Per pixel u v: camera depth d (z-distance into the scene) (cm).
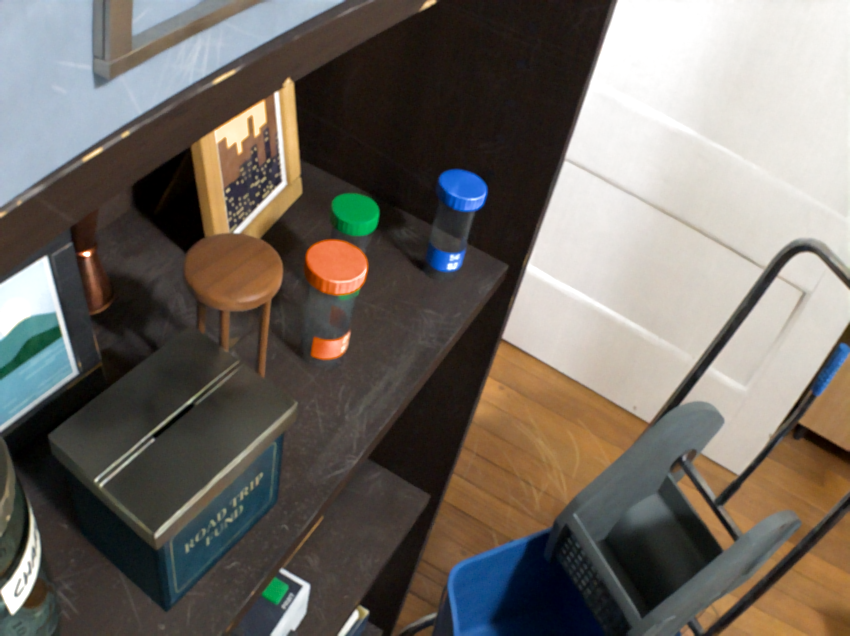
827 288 170.5
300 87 69.6
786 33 147.5
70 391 48.7
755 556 114.3
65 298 46.0
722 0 150.9
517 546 135.3
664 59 164.5
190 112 19.3
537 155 62.6
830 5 139.4
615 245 195.7
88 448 37.7
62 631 39.5
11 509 30.9
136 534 38.0
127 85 16.9
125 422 39.3
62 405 48.5
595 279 203.8
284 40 21.9
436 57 61.9
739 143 165.7
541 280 211.2
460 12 58.8
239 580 44.6
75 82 15.3
